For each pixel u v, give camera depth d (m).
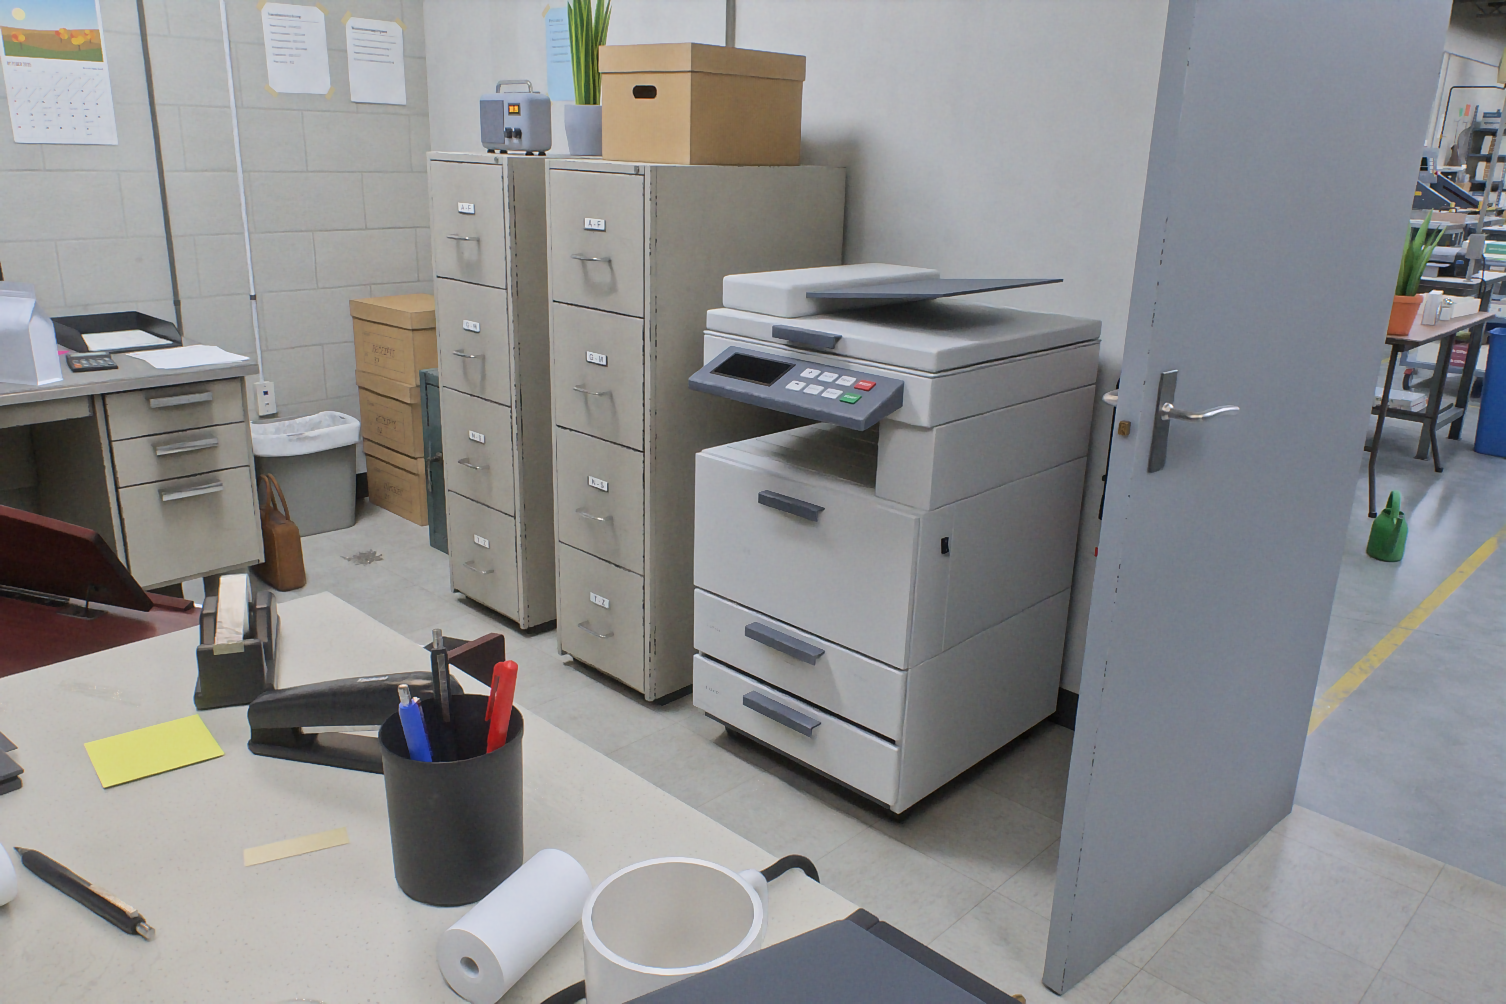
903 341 2.109
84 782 0.768
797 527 2.324
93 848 0.699
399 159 4.196
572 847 0.716
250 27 3.716
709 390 2.277
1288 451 1.995
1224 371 1.758
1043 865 2.287
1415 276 4.316
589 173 2.576
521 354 2.990
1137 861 1.998
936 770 2.391
